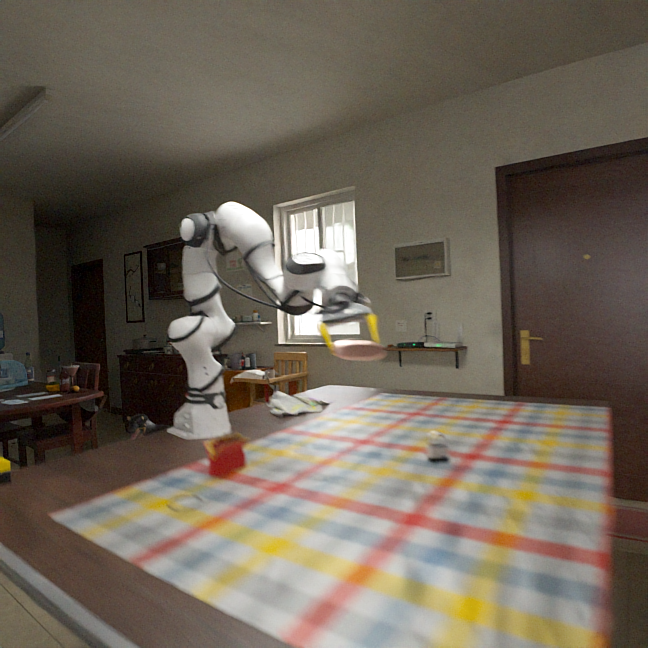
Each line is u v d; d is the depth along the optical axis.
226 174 4.324
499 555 0.630
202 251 1.390
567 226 2.665
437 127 3.053
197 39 2.219
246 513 0.815
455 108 2.971
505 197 2.799
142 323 5.284
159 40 2.204
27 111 2.768
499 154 2.817
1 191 4.467
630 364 2.495
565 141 2.585
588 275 2.608
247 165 4.151
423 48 2.385
